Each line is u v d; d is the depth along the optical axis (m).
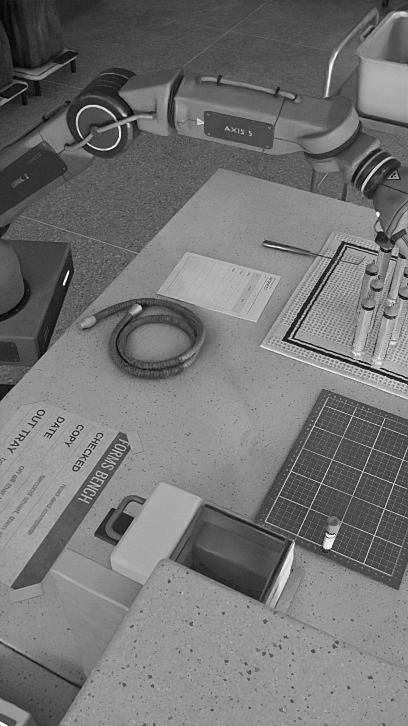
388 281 1.385
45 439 1.109
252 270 1.409
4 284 1.274
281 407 1.158
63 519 1.007
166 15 4.427
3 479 1.055
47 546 0.977
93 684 0.502
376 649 0.876
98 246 2.691
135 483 1.052
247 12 4.472
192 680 0.504
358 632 0.892
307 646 0.522
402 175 0.834
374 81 1.789
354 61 3.934
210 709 0.490
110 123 0.936
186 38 4.156
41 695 0.835
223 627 0.532
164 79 0.904
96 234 2.746
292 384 1.194
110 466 1.073
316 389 1.187
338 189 2.983
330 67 1.791
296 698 0.495
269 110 0.879
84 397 1.172
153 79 0.920
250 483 1.053
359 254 1.446
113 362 1.229
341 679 0.505
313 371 1.216
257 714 0.488
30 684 0.844
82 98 0.925
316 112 0.876
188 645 0.522
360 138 0.874
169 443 1.105
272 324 1.300
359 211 1.562
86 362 1.229
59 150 1.011
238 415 1.146
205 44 4.091
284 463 1.075
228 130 0.915
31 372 1.212
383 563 0.957
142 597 0.550
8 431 1.120
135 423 1.133
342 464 1.074
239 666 0.512
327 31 4.252
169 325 1.296
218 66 3.870
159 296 1.354
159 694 0.497
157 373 1.192
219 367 1.222
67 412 1.148
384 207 0.844
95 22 4.341
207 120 0.911
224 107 0.886
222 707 0.491
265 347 1.253
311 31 4.249
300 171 3.084
